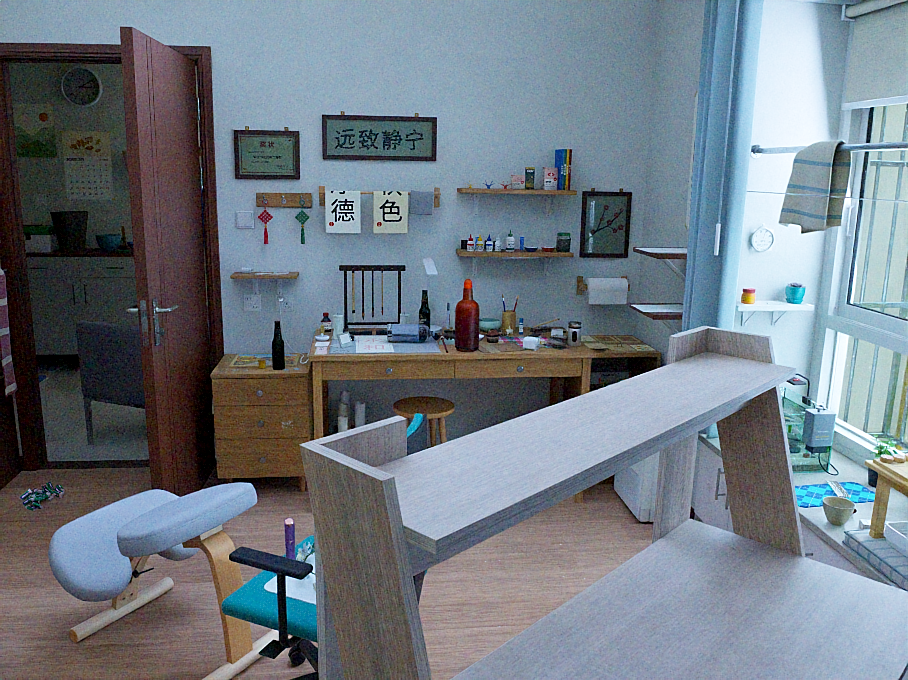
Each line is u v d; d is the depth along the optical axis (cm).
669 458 164.9
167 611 267.2
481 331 388.2
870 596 145.0
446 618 267.4
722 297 294.4
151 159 290.3
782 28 296.7
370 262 386.8
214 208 369.9
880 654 126.9
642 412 125.0
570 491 114.7
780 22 296.0
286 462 360.9
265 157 368.5
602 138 387.4
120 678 230.7
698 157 300.3
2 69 349.9
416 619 83.6
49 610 265.2
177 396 327.3
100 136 575.9
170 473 316.0
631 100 384.9
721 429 169.6
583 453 106.2
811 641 130.7
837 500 248.7
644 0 374.7
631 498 349.1
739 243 291.8
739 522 169.8
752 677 121.1
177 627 258.0
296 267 382.8
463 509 87.9
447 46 368.3
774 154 307.6
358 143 372.5
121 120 575.4
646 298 396.4
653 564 156.8
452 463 101.8
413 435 193.9
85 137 574.7
